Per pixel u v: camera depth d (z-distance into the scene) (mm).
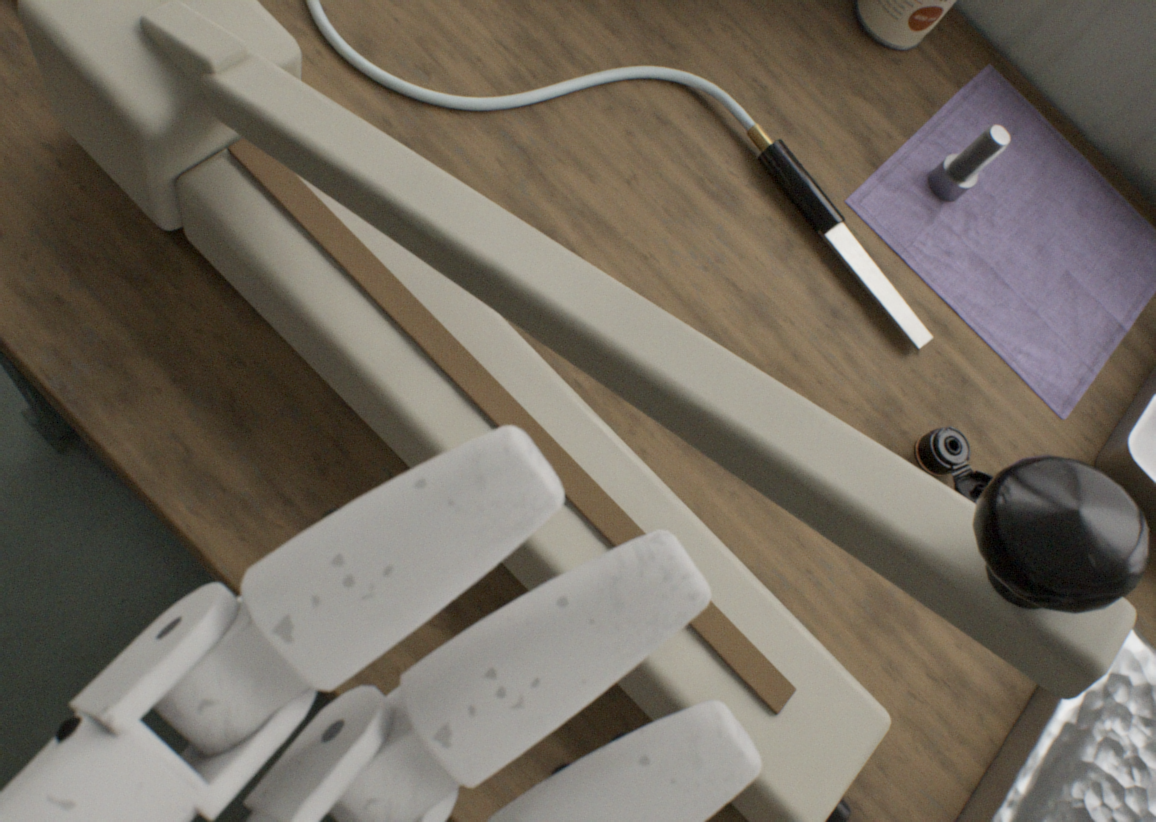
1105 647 278
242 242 479
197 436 505
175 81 454
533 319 368
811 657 494
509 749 96
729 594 492
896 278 686
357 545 84
